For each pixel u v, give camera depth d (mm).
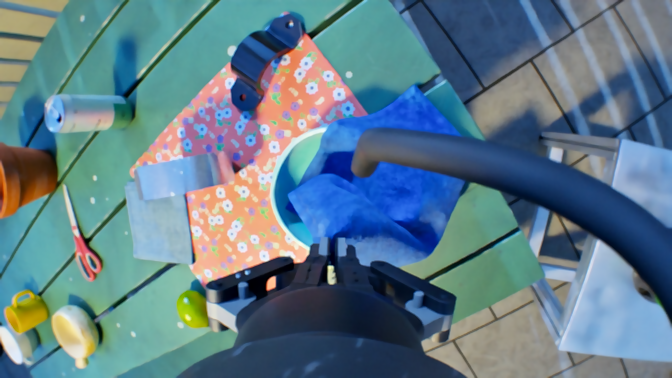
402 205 370
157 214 574
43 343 818
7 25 855
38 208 700
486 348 1186
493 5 993
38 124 660
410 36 423
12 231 762
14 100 674
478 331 1185
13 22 865
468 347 1205
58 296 735
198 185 413
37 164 598
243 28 482
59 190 661
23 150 582
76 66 599
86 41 574
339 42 449
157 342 646
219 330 167
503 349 1168
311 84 467
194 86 520
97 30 562
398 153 56
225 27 489
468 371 1219
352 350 68
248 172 515
